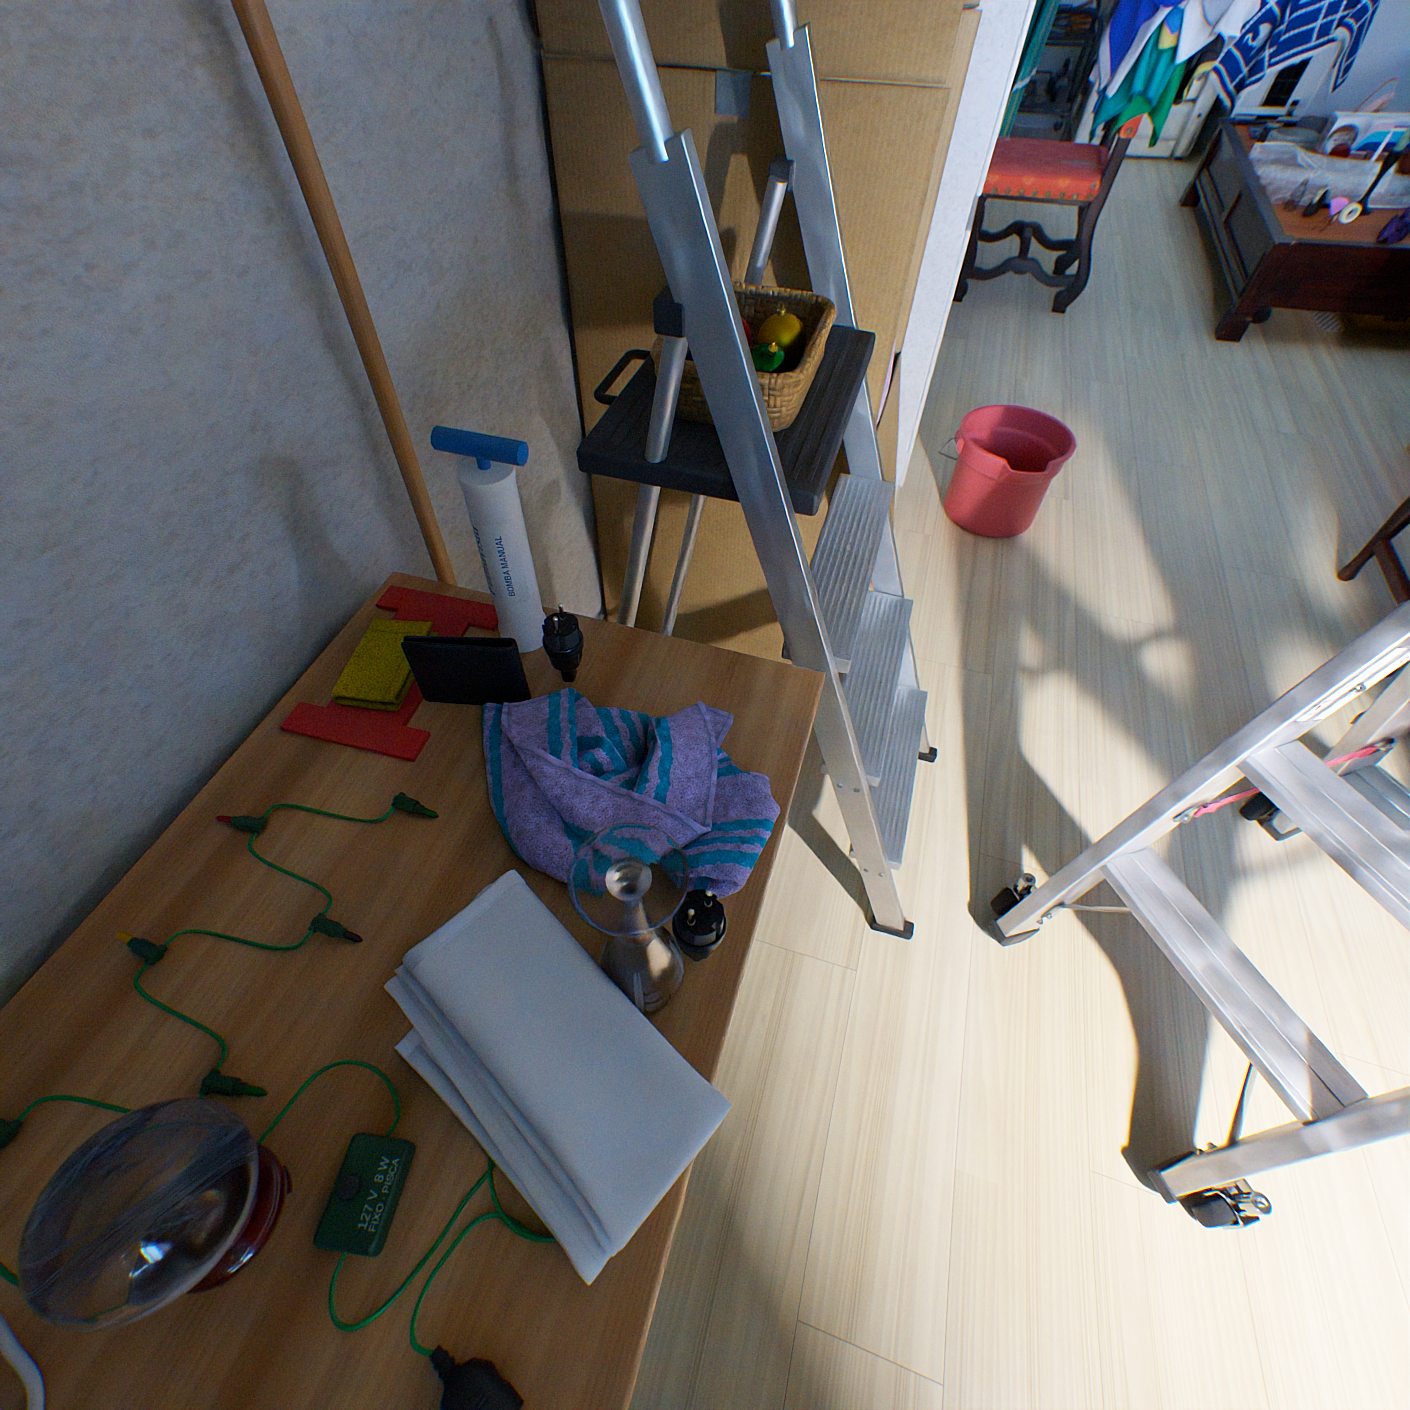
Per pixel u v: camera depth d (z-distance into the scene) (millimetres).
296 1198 487
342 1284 459
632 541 853
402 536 936
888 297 1021
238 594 710
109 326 544
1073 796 1530
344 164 711
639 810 618
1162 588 1945
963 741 1618
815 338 788
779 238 1008
